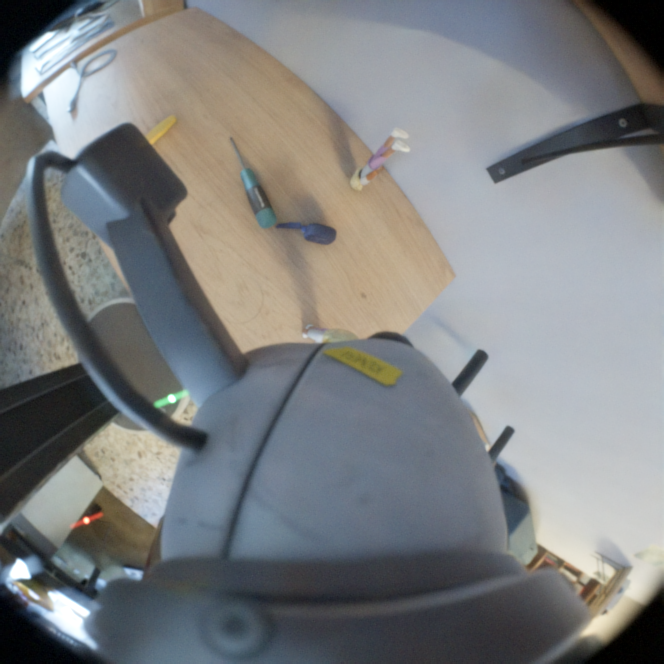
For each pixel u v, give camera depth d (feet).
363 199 1.152
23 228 1.651
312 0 0.437
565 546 2.243
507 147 0.606
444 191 1.020
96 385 1.618
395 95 0.760
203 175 0.888
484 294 1.288
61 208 2.001
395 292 1.239
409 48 0.509
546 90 0.319
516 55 0.289
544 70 0.266
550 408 1.294
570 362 0.958
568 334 0.892
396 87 0.719
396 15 0.389
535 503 2.458
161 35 0.566
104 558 2.151
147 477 2.785
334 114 1.065
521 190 0.693
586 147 0.246
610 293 0.574
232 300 0.985
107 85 0.544
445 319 1.809
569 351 0.933
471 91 0.525
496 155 0.670
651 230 0.292
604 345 0.703
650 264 0.348
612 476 0.857
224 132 0.890
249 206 0.976
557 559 4.285
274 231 1.023
